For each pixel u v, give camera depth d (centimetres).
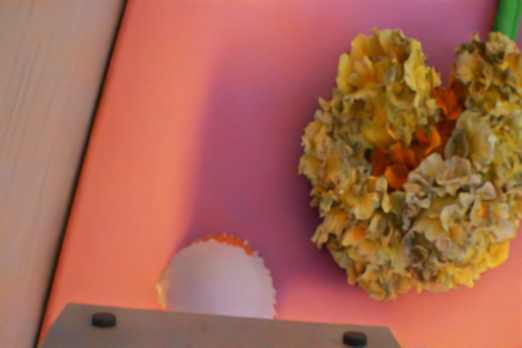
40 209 35.4
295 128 41.4
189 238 39.7
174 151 40.8
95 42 39.2
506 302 39.7
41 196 35.1
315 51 42.6
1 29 26.3
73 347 18.5
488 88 38.4
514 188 35.8
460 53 39.0
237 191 40.5
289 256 39.8
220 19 42.8
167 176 40.5
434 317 39.3
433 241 34.5
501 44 38.1
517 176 36.3
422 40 43.1
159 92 41.6
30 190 33.3
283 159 41.0
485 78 37.8
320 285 39.5
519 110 38.8
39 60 31.0
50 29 31.6
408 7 43.6
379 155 38.4
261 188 40.6
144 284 39.1
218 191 40.4
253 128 41.3
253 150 41.0
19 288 34.3
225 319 21.8
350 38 42.9
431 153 38.5
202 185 40.5
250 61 42.3
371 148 37.8
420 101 37.3
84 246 39.4
